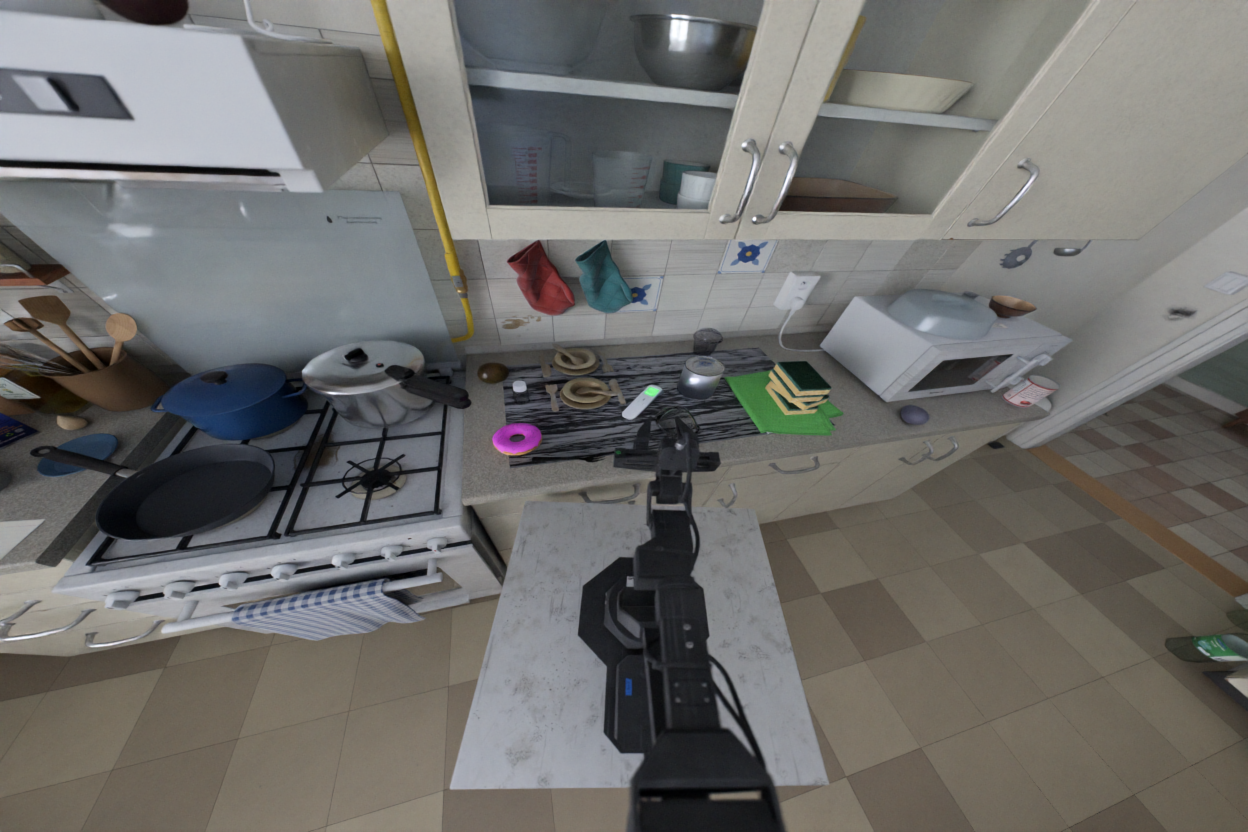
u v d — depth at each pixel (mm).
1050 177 742
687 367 1035
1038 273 1494
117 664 1147
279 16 574
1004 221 809
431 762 1041
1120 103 648
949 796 1072
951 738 1171
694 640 381
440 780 1017
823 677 1267
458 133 484
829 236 741
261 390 839
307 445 887
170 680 1128
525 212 580
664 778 288
